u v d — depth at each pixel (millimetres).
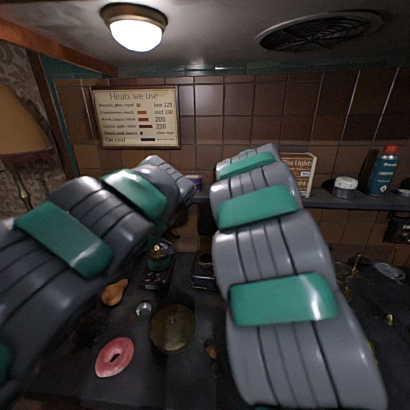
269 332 168
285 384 155
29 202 791
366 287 768
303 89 651
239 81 661
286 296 164
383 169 638
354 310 681
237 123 713
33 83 759
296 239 174
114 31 328
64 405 569
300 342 156
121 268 201
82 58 534
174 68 682
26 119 673
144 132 752
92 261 167
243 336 174
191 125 733
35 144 684
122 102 719
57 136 820
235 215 213
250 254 185
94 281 168
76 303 149
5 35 355
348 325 150
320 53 564
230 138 736
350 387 141
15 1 232
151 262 800
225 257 194
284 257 174
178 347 510
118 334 614
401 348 578
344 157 717
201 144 758
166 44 468
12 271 143
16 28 373
